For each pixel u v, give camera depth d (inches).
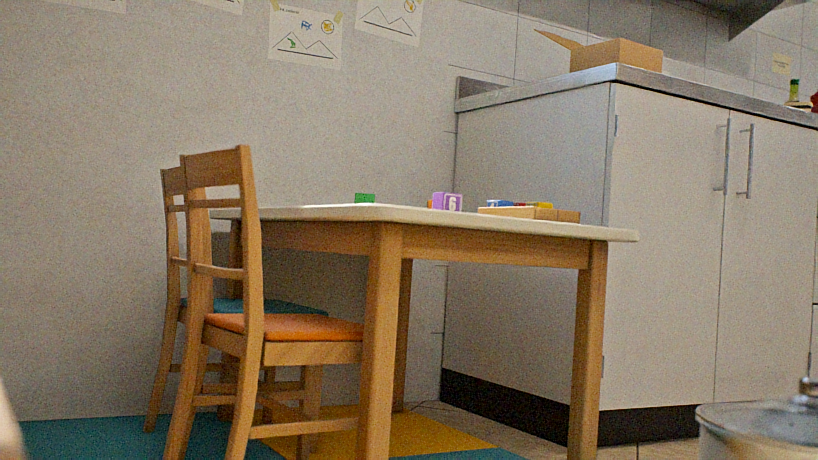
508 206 60.53
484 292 83.84
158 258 73.47
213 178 48.66
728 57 116.73
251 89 78.05
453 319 88.48
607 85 70.30
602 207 69.85
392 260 48.28
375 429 47.78
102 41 70.68
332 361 49.37
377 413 47.84
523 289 78.30
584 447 56.90
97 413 70.79
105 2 70.74
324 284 82.47
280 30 79.55
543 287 75.74
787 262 82.95
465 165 88.66
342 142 83.39
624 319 70.28
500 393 80.24
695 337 75.36
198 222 54.00
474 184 86.88
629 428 74.74
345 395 83.90
